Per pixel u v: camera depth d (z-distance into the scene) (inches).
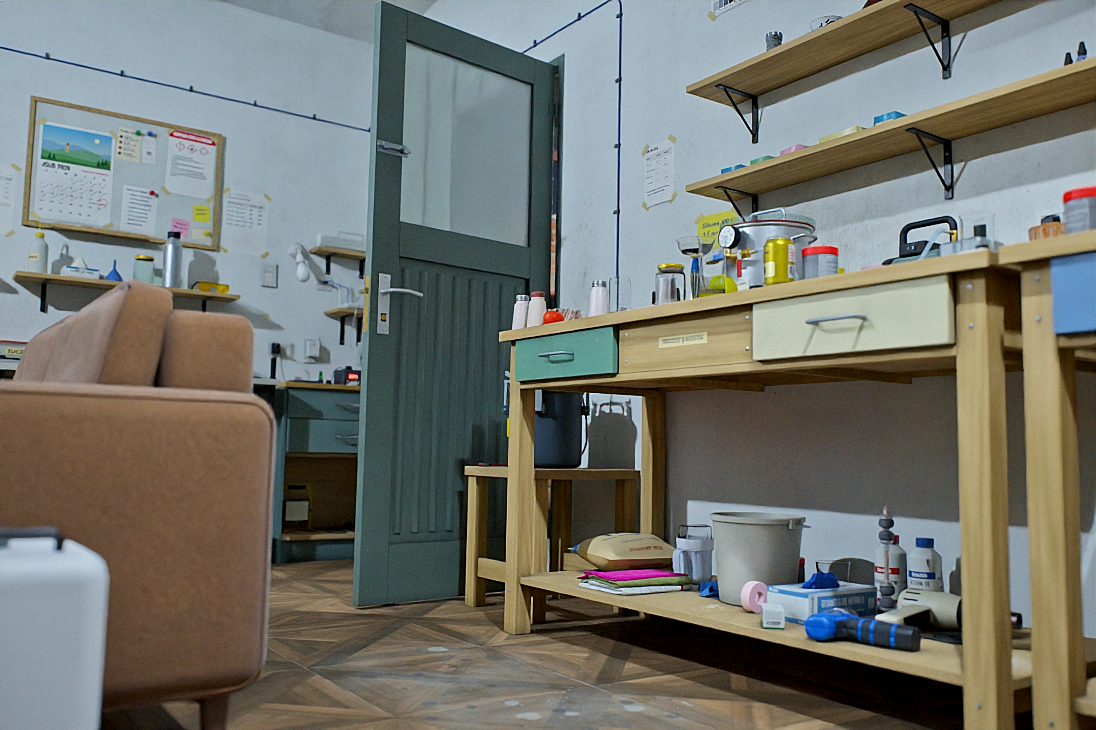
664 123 124.12
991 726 59.36
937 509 88.27
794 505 102.08
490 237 136.13
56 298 158.73
